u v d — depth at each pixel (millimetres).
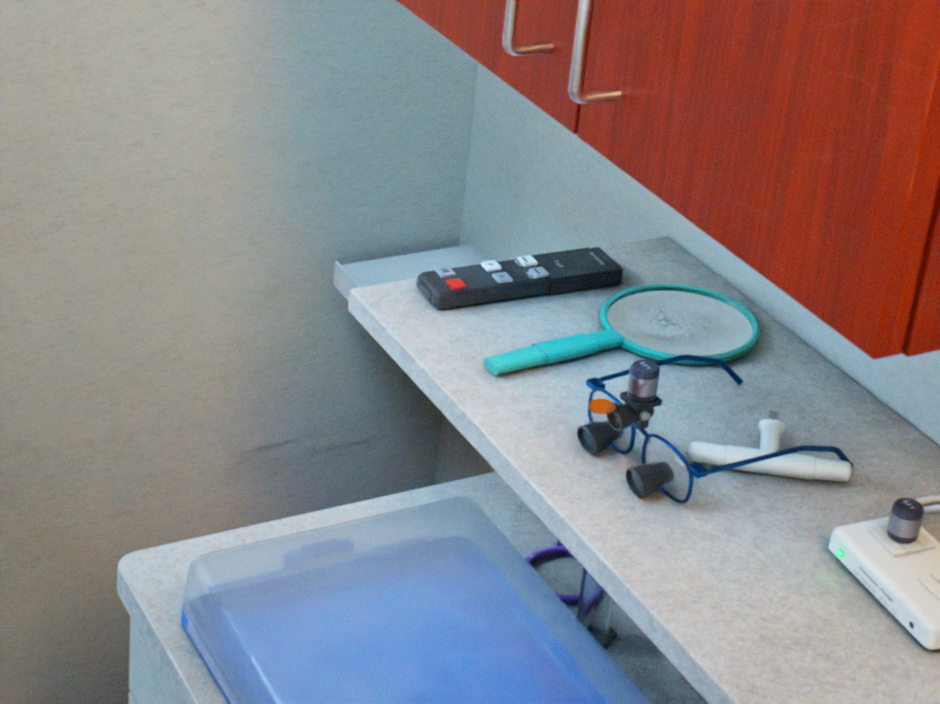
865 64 984
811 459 1390
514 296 1606
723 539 1320
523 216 1988
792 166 1049
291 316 2063
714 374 1524
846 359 1543
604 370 1516
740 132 1088
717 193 1115
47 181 1861
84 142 1861
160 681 1568
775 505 1362
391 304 1588
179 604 1552
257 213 1987
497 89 2003
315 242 2036
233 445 2102
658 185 1169
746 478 1391
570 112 1251
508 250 2026
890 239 984
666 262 1697
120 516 2073
